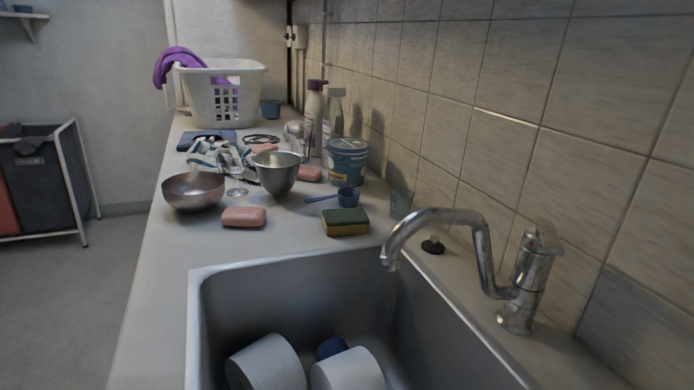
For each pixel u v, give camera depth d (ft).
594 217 1.544
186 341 1.566
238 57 6.137
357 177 3.146
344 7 3.934
